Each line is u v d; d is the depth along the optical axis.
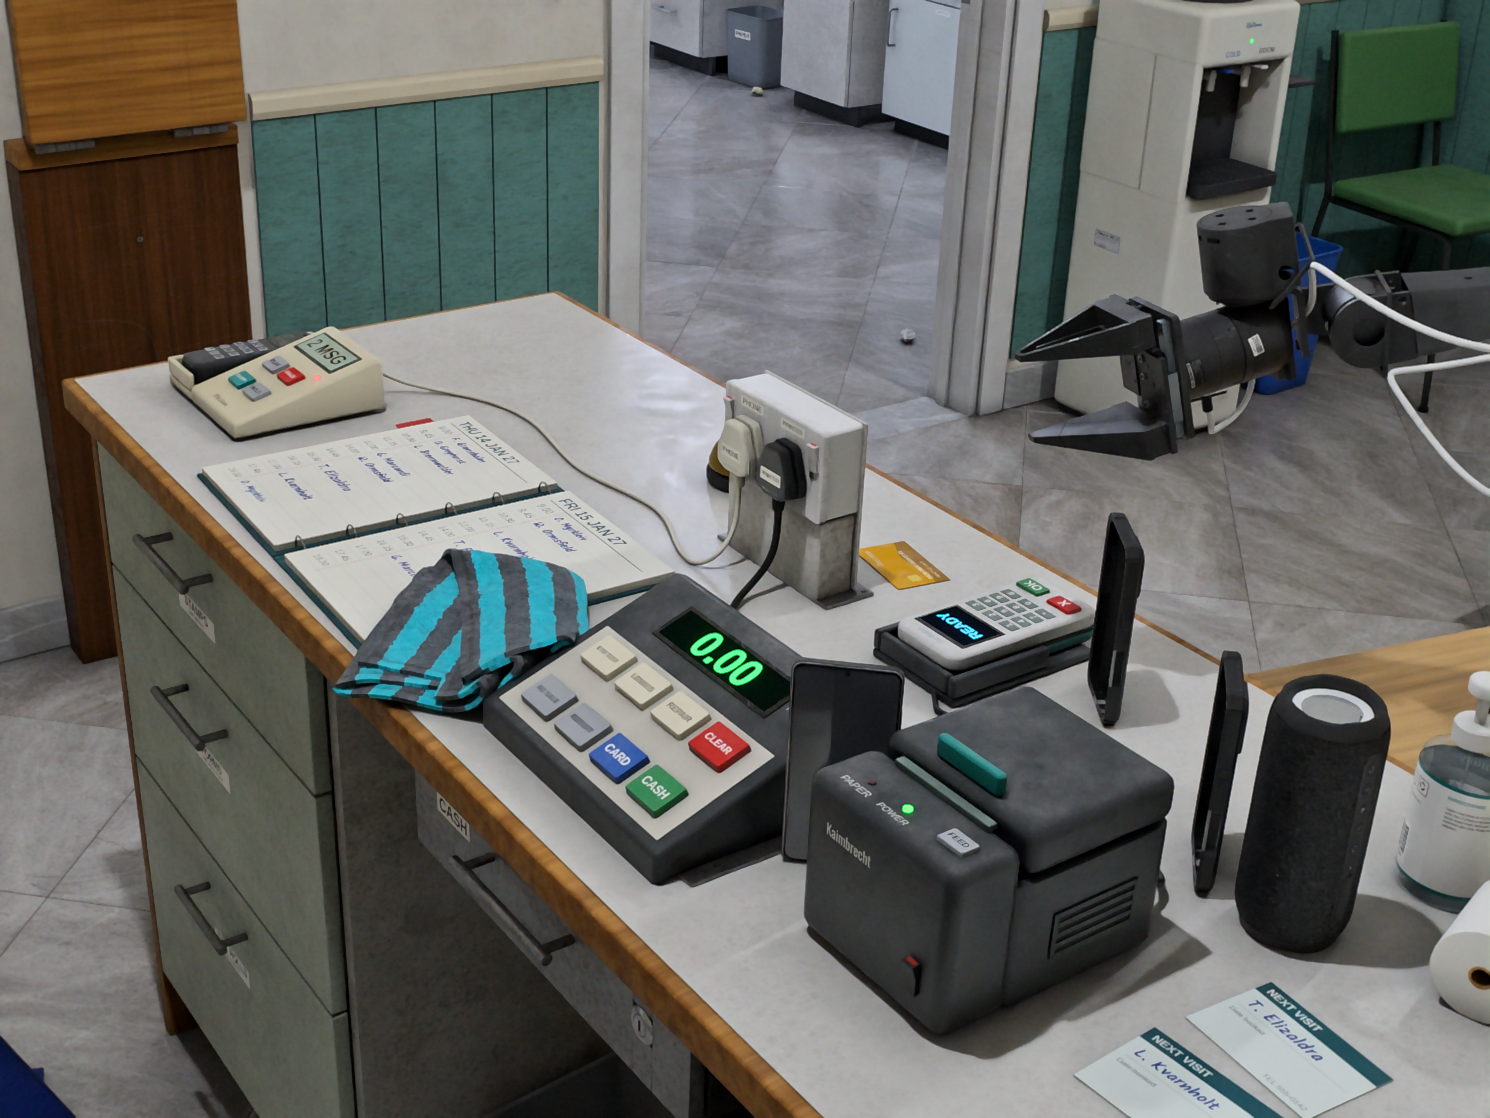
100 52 2.913
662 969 1.224
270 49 3.214
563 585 1.611
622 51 3.594
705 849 1.316
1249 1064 1.159
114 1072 2.432
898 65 6.868
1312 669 1.736
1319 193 4.995
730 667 1.423
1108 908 1.211
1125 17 4.138
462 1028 1.971
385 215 3.452
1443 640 1.796
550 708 1.430
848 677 1.260
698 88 7.580
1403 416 4.663
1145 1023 1.192
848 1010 1.193
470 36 3.419
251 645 1.822
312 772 1.760
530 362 2.191
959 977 1.146
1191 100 4.042
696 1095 1.288
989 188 4.308
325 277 3.431
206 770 2.053
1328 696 1.228
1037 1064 1.154
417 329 2.277
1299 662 3.525
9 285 3.112
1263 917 1.253
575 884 1.303
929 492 4.150
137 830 2.911
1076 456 4.360
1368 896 1.321
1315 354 5.042
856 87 7.013
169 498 1.857
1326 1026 1.193
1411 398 4.776
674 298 5.254
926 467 4.271
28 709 3.212
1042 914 1.171
